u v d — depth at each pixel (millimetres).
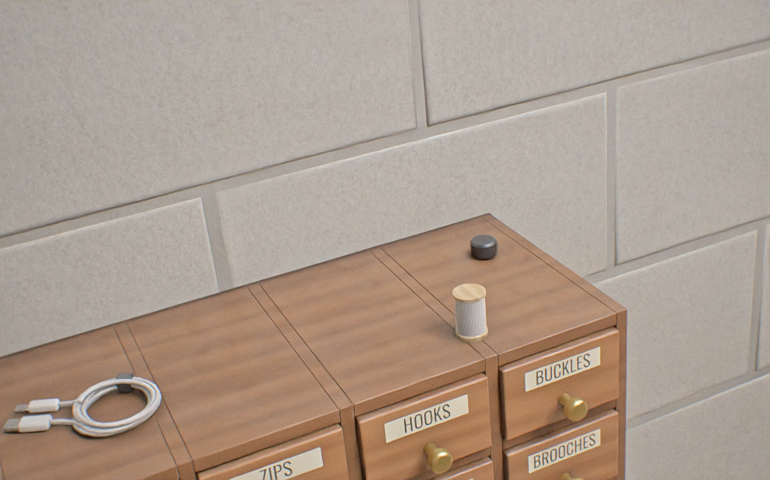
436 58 1001
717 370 1345
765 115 1212
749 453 1437
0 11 821
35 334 936
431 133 1033
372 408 817
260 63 928
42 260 913
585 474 941
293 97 954
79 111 877
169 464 763
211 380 858
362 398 814
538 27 1036
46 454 789
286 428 790
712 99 1169
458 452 865
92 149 893
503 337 873
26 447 799
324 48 948
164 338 926
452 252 1020
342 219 1024
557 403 893
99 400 847
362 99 984
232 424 800
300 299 966
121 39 869
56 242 912
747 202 1253
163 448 781
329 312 939
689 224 1226
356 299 955
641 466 1352
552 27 1043
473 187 1076
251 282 1008
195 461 766
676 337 1290
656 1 1085
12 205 882
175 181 936
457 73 1017
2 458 789
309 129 973
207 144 936
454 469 881
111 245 935
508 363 863
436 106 1021
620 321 896
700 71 1146
